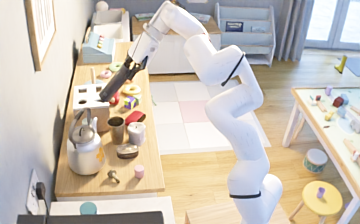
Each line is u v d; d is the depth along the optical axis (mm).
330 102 2188
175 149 2444
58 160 1348
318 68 3650
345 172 1673
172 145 2476
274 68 3548
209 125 2689
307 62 3743
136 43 1189
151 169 1261
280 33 3555
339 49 4153
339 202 1757
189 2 3292
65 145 1327
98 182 1188
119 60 1912
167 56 3111
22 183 838
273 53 3454
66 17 1631
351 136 1904
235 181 894
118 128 1291
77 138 1142
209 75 922
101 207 1077
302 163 2404
